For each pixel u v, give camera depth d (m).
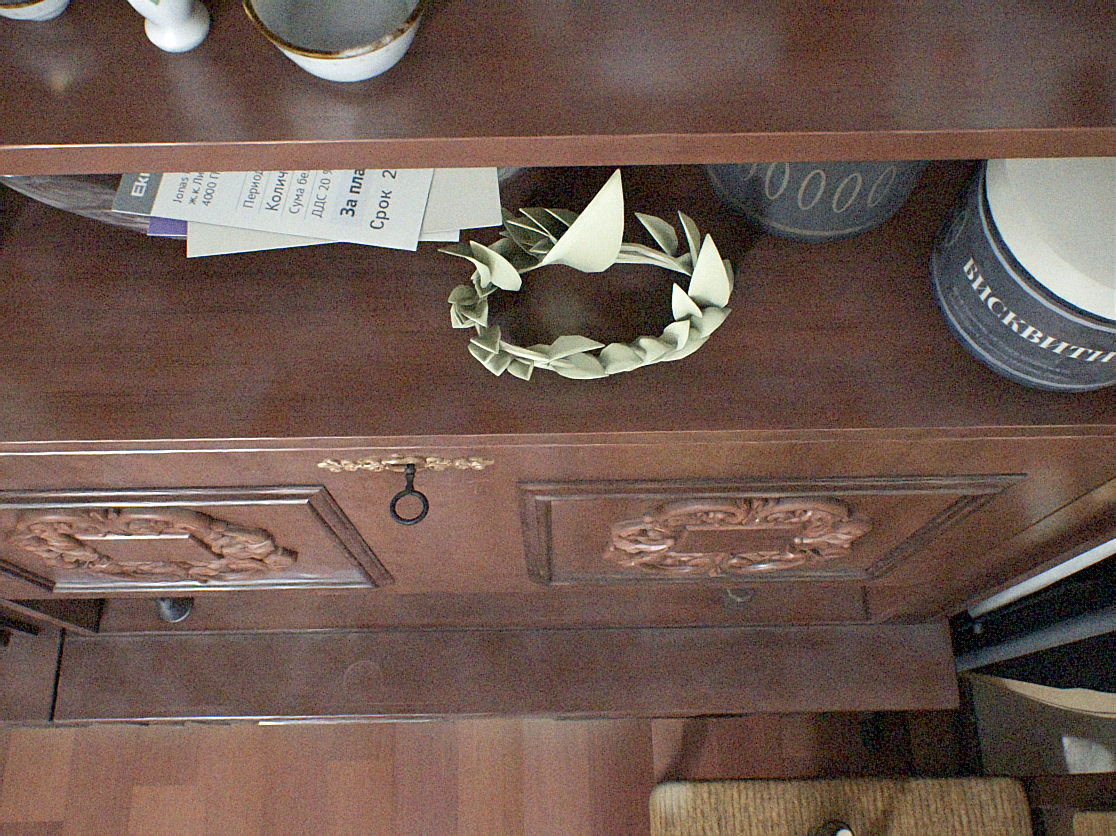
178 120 0.356
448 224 0.512
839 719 1.725
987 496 0.688
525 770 1.703
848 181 0.556
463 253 0.556
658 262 0.608
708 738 1.717
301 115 0.357
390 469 0.637
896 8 0.369
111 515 0.713
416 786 1.696
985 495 0.688
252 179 0.522
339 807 1.687
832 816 1.231
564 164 0.368
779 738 1.716
